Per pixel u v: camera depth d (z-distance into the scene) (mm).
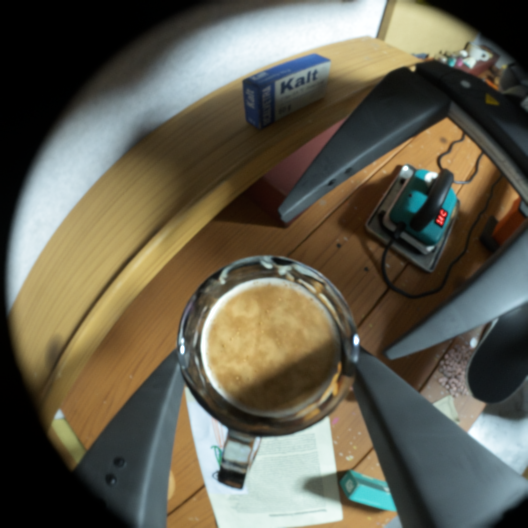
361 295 455
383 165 544
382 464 79
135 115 199
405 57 323
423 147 567
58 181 165
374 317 447
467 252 499
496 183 562
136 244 198
